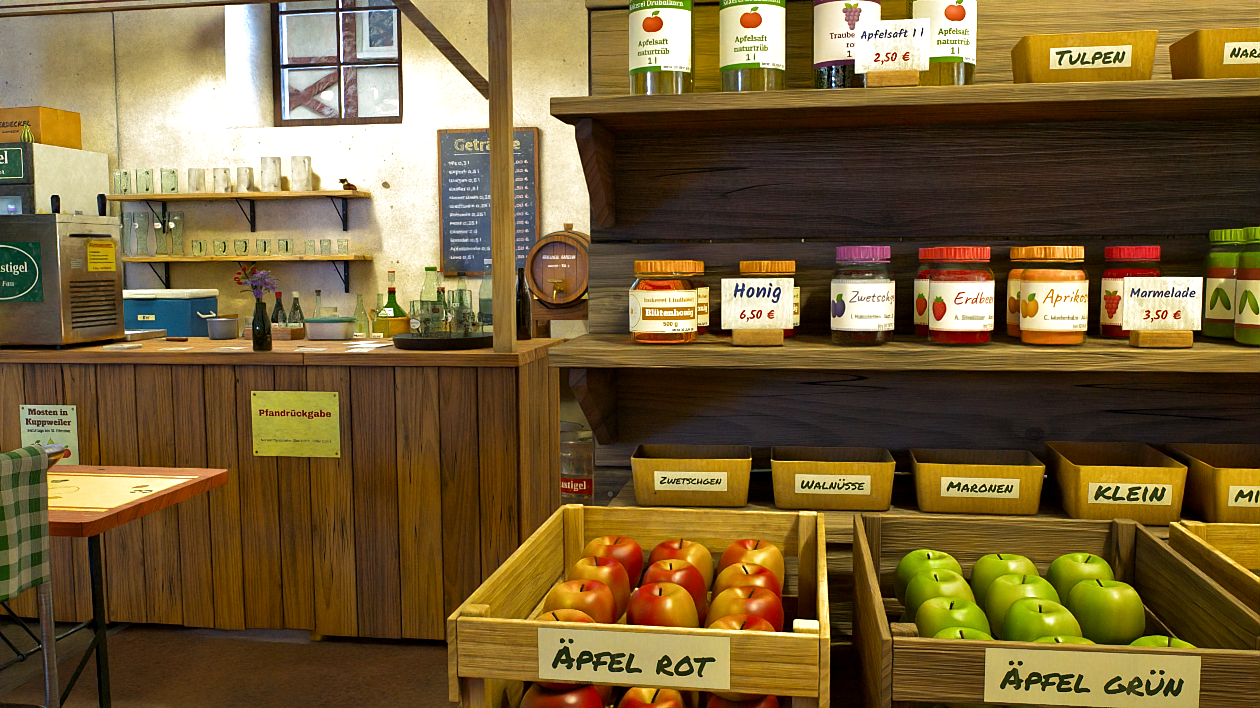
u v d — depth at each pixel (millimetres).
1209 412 1397
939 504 1286
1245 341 1204
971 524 1164
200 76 5777
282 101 6100
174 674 3206
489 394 3306
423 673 3208
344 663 3291
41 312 3532
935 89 1224
